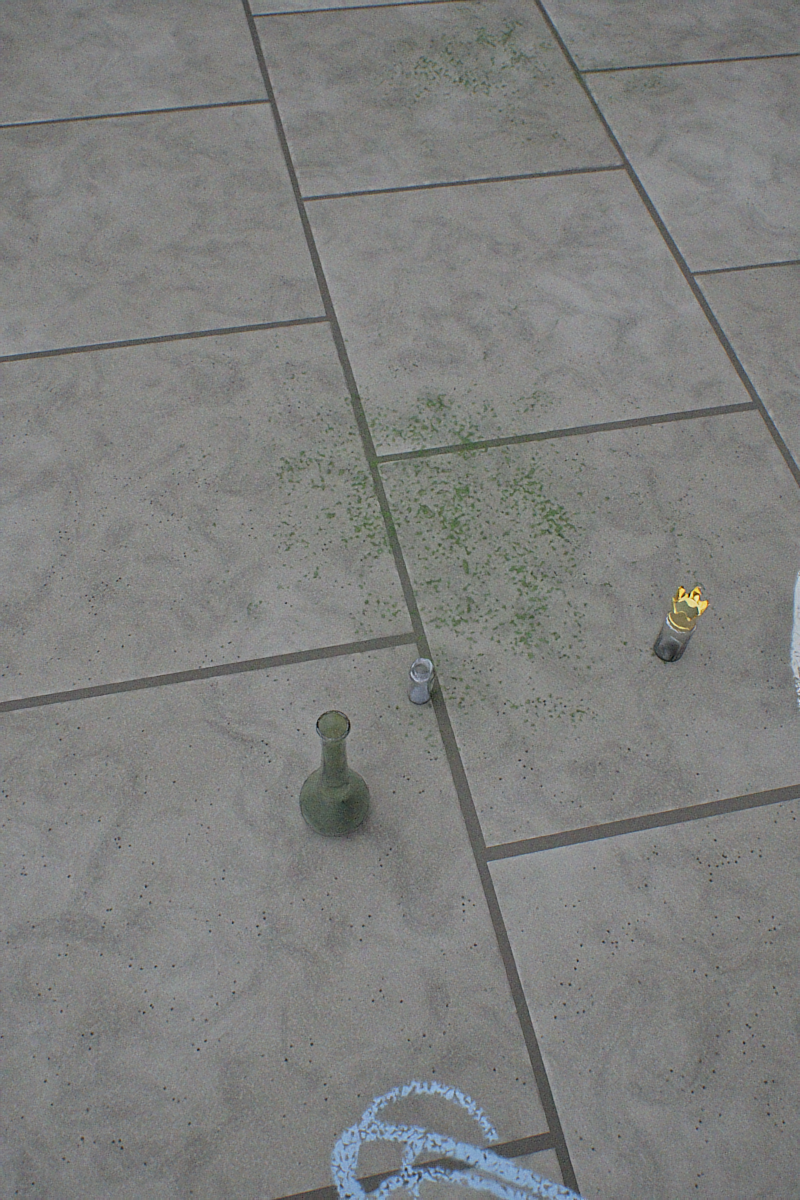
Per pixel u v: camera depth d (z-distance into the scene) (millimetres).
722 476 1215
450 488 1189
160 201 1439
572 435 1241
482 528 1161
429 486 1189
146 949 905
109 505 1158
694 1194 821
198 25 1680
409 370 1286
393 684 1053
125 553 1125
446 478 1196
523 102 1596
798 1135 846
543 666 1071
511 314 1346
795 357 1323
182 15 1694
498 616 1101
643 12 1753
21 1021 869
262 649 1069
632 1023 888
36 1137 823
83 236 1395
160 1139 827
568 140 1549
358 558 1133
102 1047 861
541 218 1451
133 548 1129
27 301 1326
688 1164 832
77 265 1365
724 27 1738
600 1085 861
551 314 1349
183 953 904
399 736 1023
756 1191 823
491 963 911
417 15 1717
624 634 1095
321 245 1402
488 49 1671
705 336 1339
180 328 1311
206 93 1580
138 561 1120
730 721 1046
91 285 1346
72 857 945
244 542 1139
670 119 1588
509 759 1015
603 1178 825
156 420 1226
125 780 987
